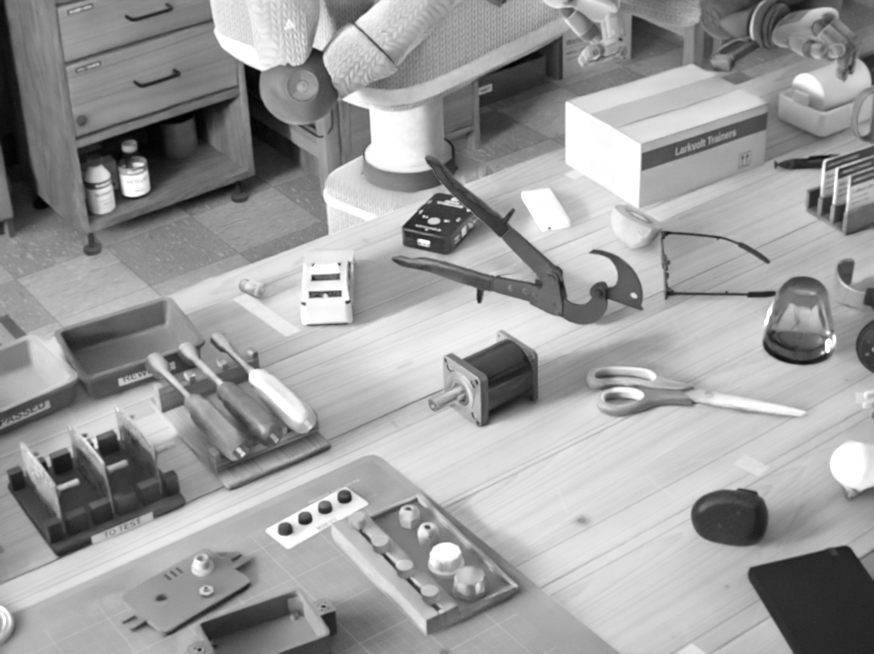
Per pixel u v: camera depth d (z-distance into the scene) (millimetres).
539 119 4157
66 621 1285
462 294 1706
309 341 1638
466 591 1284
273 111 1803
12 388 1577
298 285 1734
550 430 1493
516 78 4267
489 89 4220
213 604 1292
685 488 1411
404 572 1286
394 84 1888
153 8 3429
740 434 1476
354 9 1848
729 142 1888
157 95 3531
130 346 1636
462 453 1468
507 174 1940
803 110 2002
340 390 1561
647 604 1284
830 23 1935
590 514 1386
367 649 1249
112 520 1384
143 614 1282
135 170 3621
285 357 1615
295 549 1356
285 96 1775
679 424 1493
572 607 1285
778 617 1244
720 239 1788
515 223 1835
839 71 1946
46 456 1484
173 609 1287
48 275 3560
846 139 1996
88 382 1544
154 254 3623
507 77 4245
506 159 3965
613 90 1938
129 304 3440
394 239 1813
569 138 1934
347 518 1361
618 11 1815
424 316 1671
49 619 1287
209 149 3878
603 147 1875
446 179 1627
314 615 1250
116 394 1568
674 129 1839
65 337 1616
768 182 1902
